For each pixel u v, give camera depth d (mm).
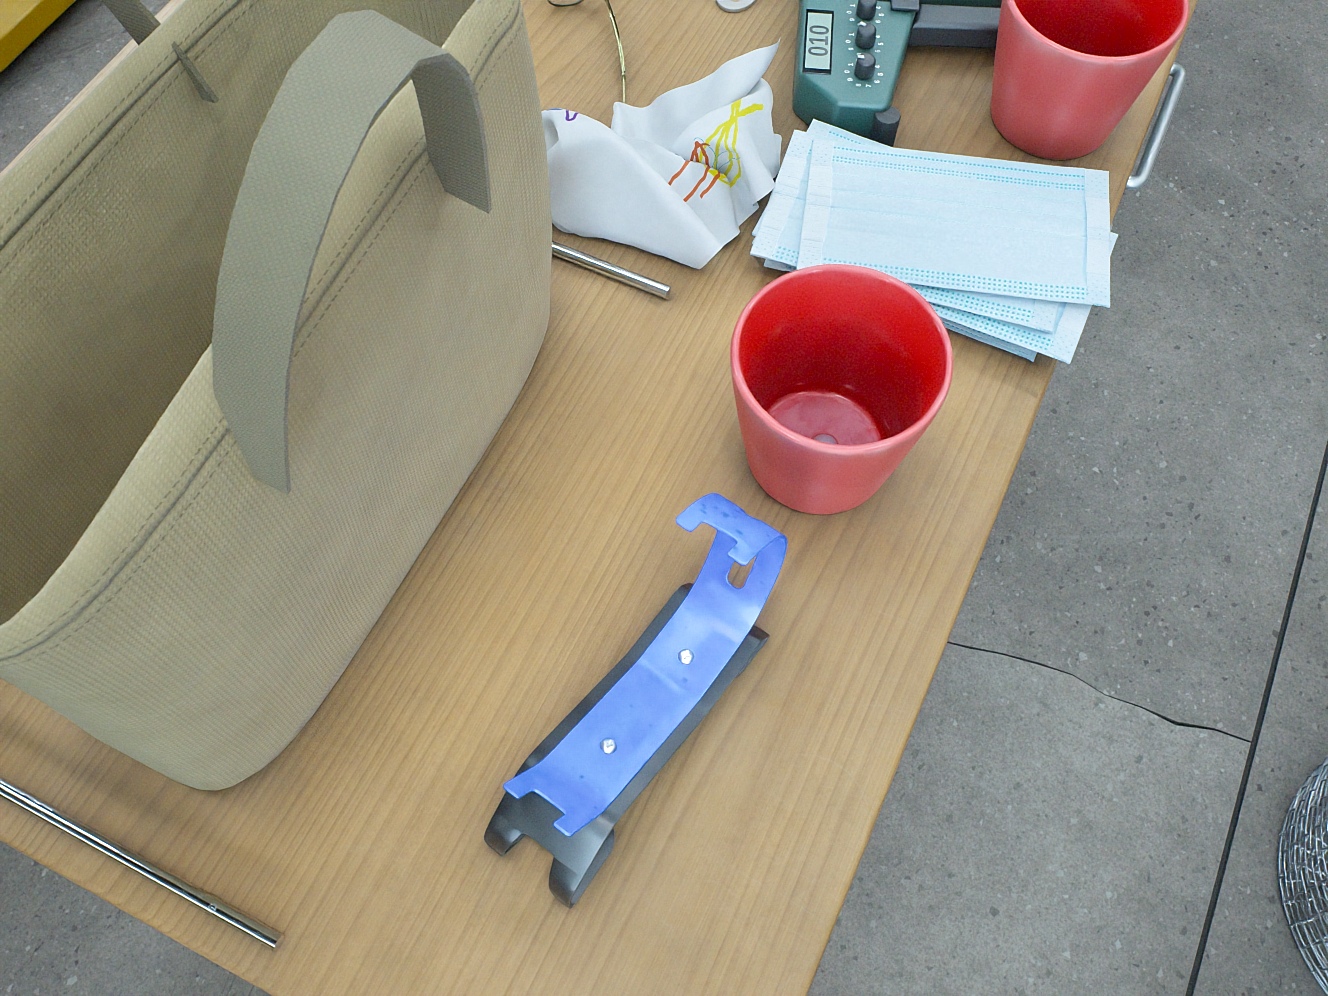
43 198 452
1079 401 1769
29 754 577
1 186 433
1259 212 1944
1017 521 1675
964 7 787
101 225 483
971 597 1620
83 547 360
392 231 462
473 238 527
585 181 700
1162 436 1742
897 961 1401
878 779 574
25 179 442
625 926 542
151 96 483
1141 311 1848
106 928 1413
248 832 560
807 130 744
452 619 611
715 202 716
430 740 582
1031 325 671
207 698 470
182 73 494
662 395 676
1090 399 1771
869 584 622
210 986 1384
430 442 571
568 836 524
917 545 633
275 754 563
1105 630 1599
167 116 498
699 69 797
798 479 591
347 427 475
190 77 499
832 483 587
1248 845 1466
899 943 1411
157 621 411
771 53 723
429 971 532
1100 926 1421
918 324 595
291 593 484
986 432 666
